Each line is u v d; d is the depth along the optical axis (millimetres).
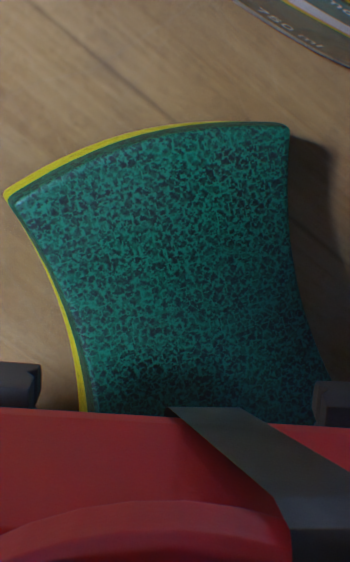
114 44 271
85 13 268
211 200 256
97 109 273
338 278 298
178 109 278
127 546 83
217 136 253
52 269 250
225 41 278
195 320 260
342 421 181
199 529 84
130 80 273
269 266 263
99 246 251
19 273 275
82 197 248
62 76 269
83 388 269
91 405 260
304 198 291
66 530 86
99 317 254
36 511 116
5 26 263
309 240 294
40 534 86
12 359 279
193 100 278
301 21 251
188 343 261
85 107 272
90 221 249
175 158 252
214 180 255
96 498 119
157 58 274
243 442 118
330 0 221
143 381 260
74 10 267
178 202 254
